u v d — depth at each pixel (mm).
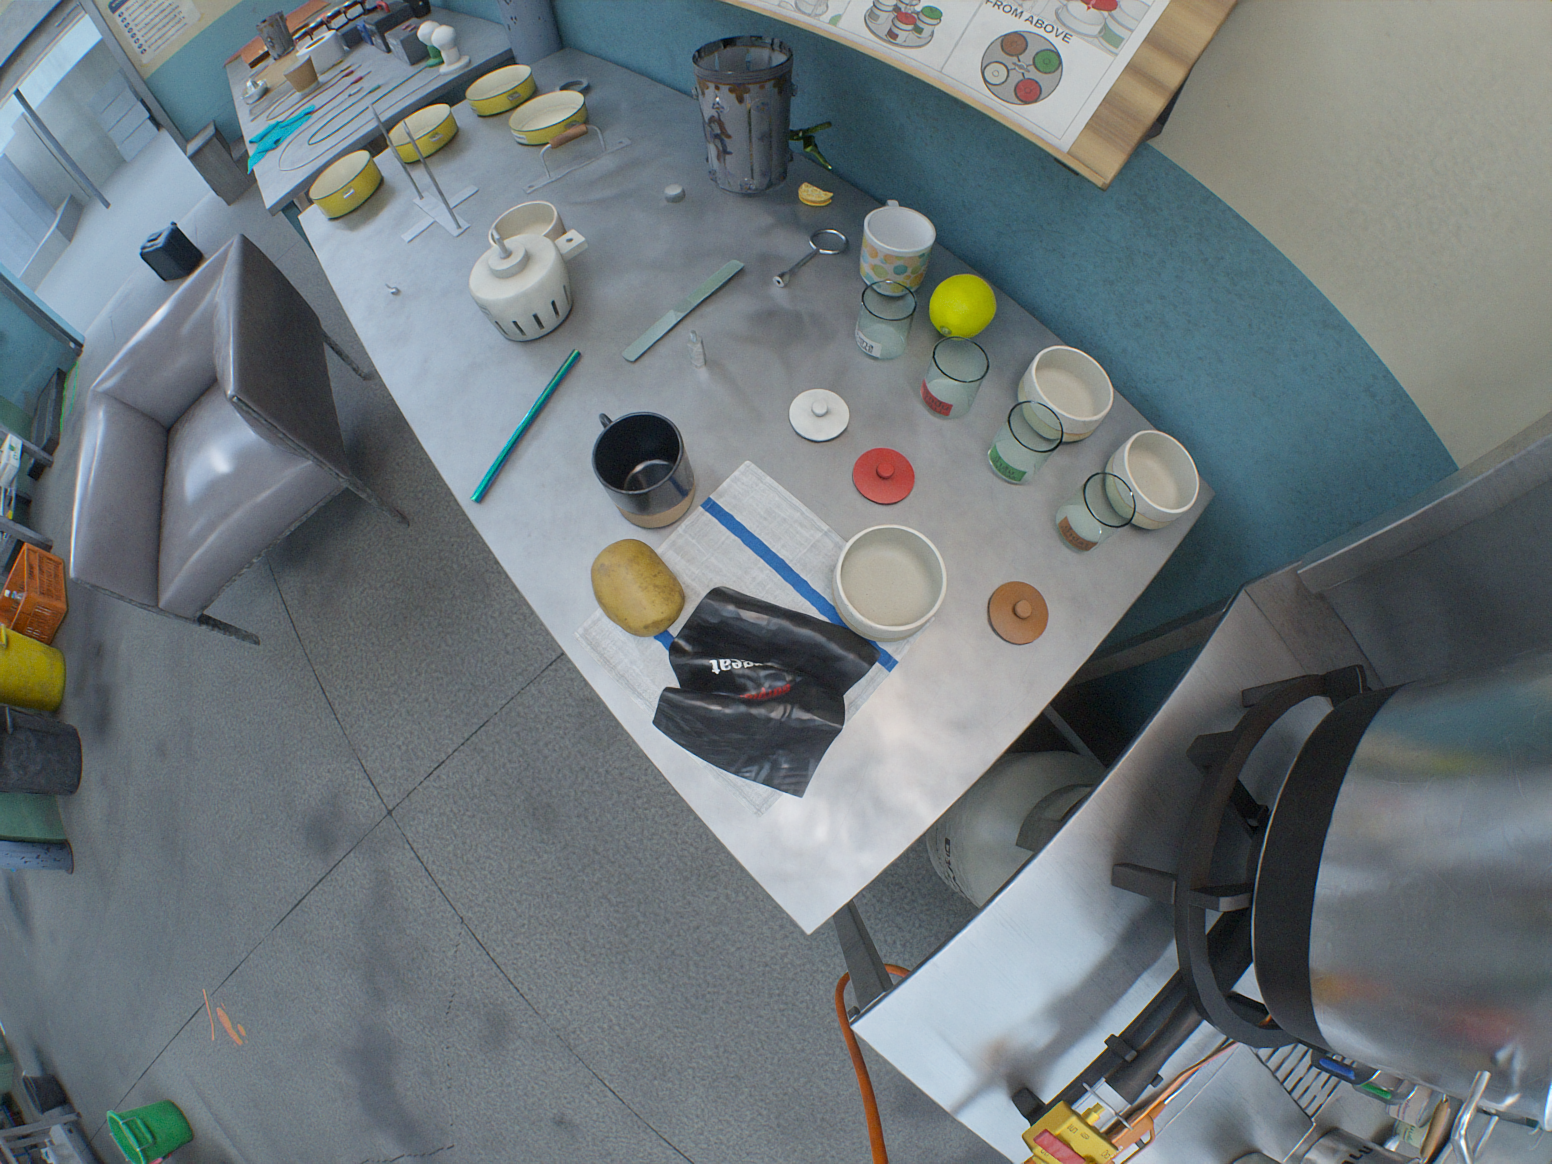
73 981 984
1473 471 240
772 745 551
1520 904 102
